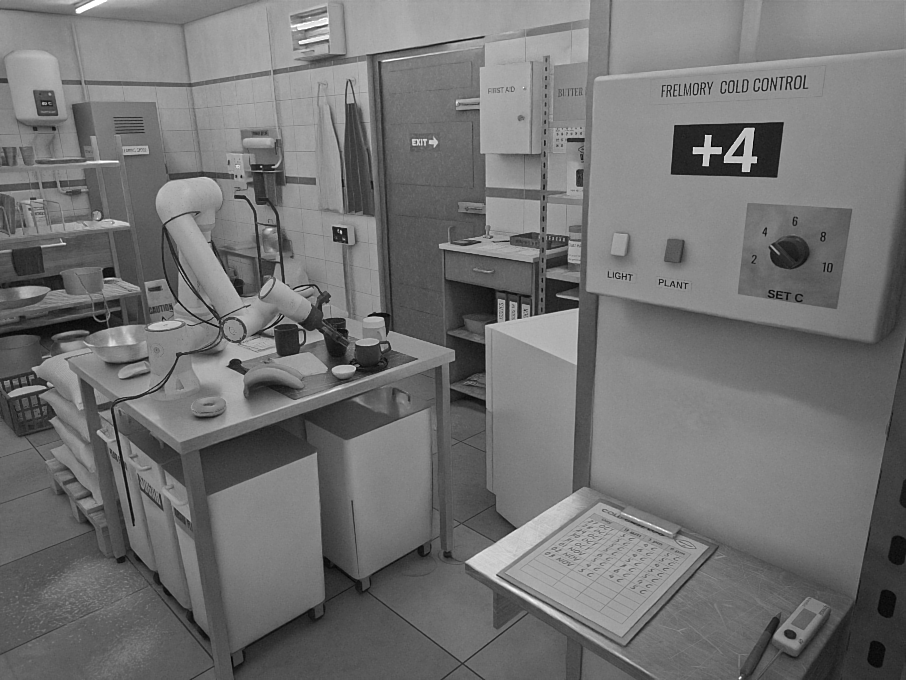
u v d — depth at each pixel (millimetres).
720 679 748
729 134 782
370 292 5128
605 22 933
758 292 799
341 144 4970
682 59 871
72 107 5840
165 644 2202
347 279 5210
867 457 818
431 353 2336
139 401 1985
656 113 841
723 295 831
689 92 805
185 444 1727
